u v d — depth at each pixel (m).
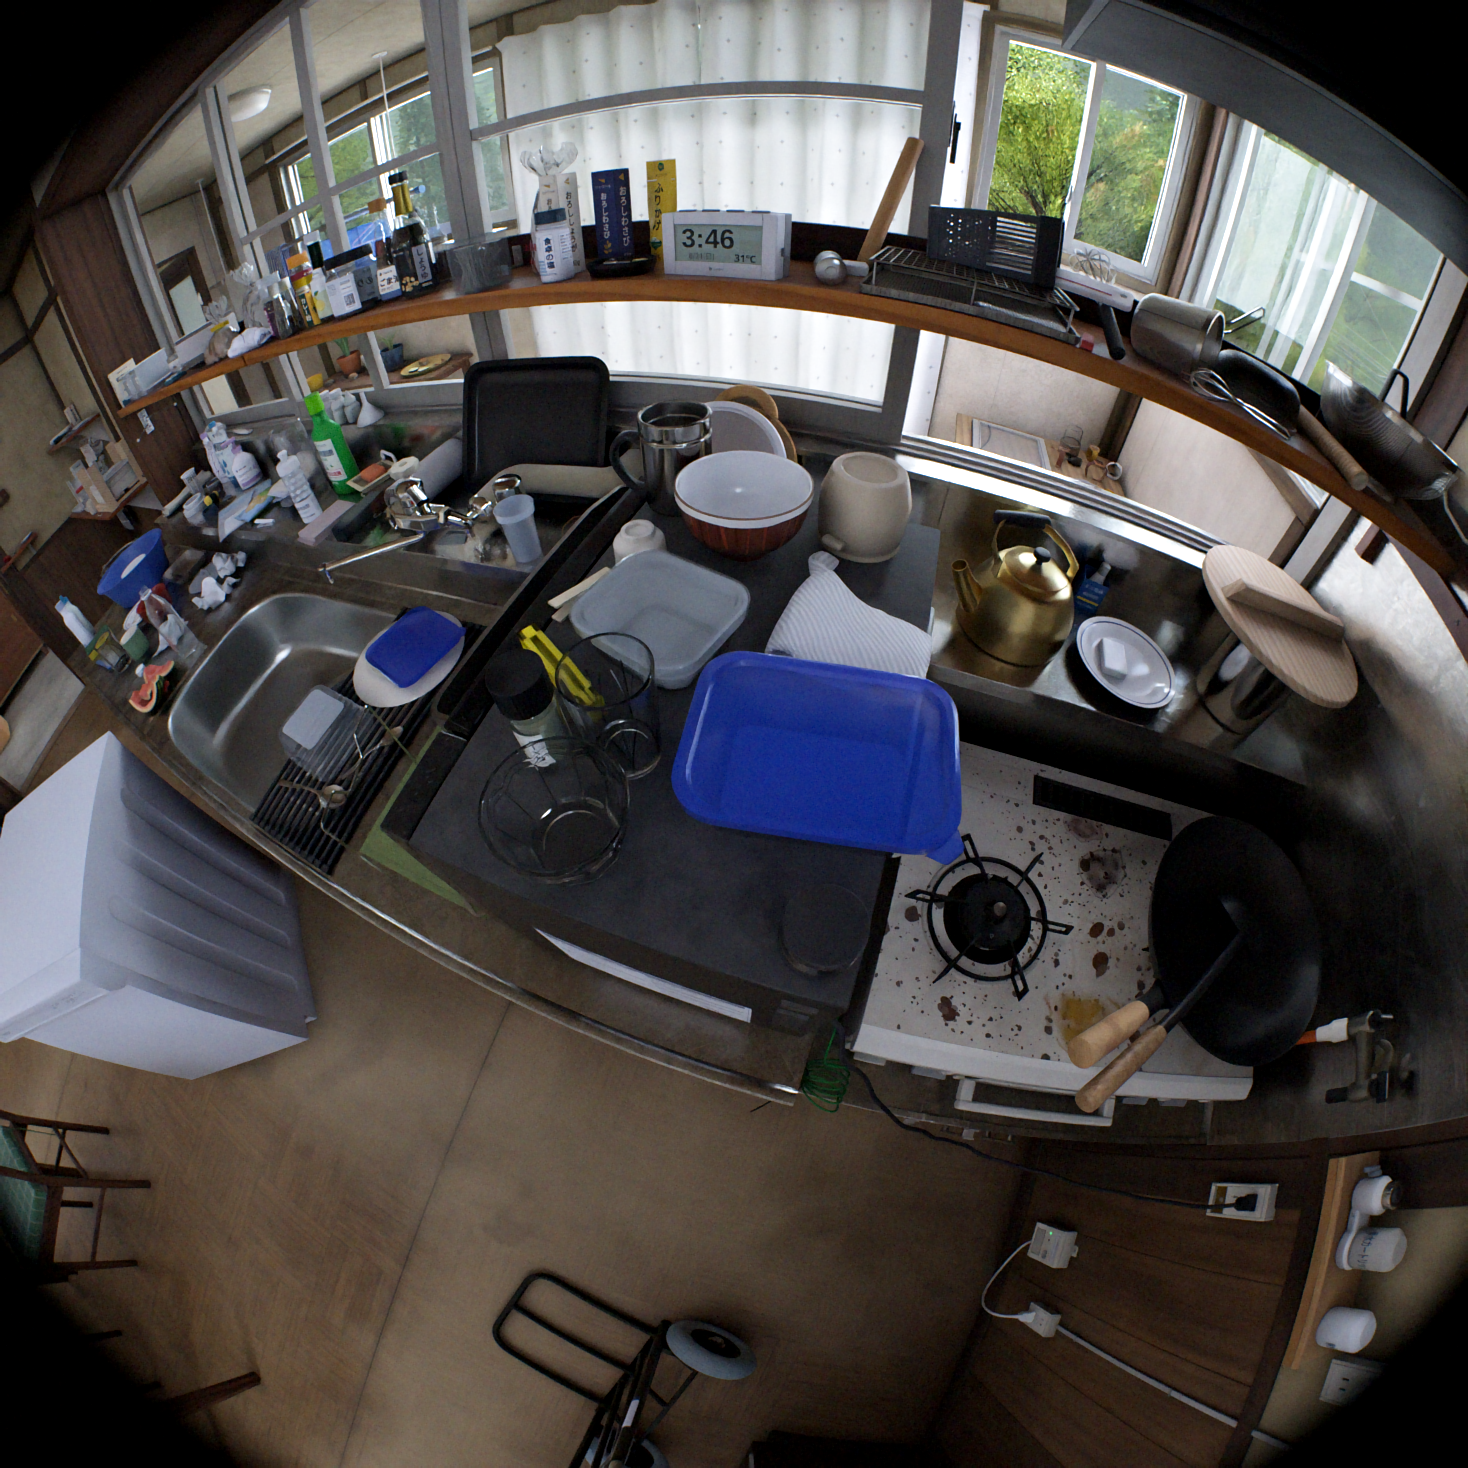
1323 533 0.630
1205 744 0.692
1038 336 0.447
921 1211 1.028
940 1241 0.973
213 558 1.060
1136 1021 0.440
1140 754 0.758
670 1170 1.103
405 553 0.926
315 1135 1.021
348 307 0.616
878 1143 1.144
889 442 0.869
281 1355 0.521
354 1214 0.906
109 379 0.768
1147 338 0.442
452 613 0.976
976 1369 0.673
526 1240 0.955
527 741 0.374
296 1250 0.782
